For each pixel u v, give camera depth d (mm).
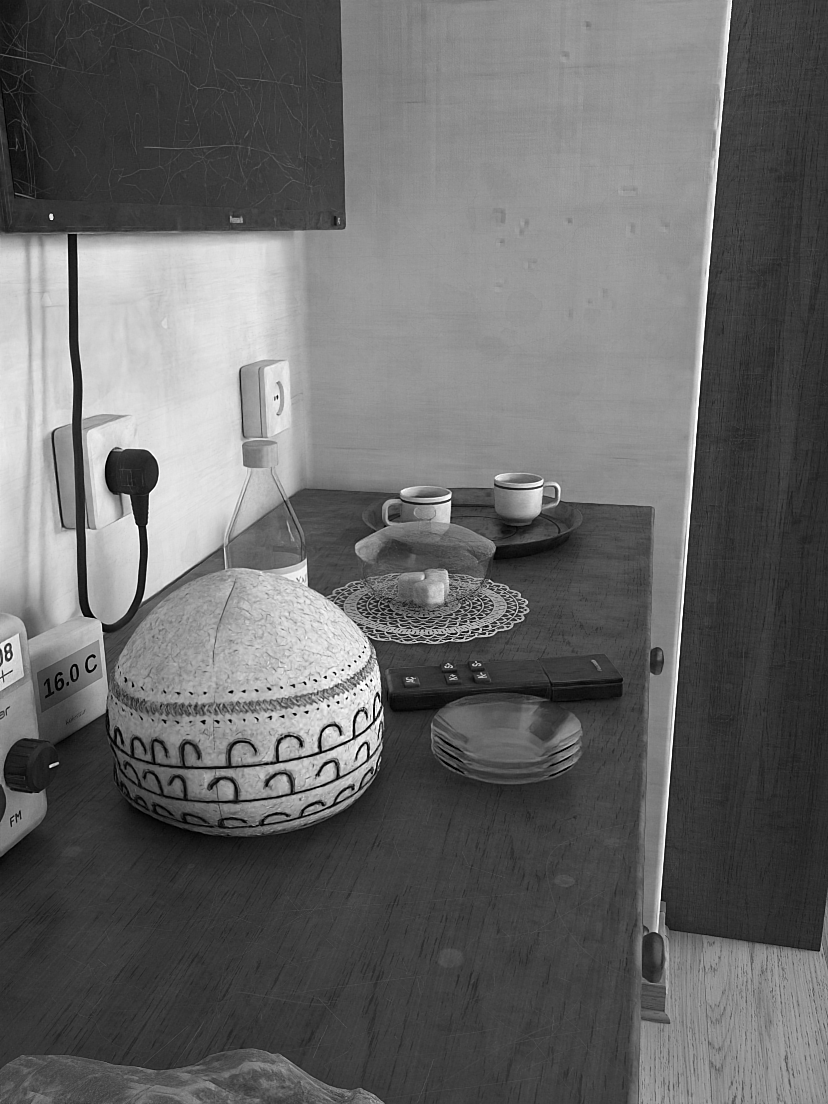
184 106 856
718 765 1678
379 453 1443
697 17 1205
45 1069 396
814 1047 1537
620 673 803
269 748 582
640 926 547
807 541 1542
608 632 935
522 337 1353
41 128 664
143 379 993
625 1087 444
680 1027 1574
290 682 589
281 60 1060
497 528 1243
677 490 1366
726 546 1571
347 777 620
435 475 1434
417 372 1397
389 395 1415
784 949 1741
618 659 877
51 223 682
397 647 904
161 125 819
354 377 1418
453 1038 470
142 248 976
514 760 712
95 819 645
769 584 1574
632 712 781
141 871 592
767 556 1562
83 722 758
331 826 635
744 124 1401
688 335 1308
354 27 1288
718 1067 1501
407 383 1405
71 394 873
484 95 1278
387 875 587
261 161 1024
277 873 590
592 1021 480
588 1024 478
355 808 654
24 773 580
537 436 1387
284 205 1093
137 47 776
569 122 1266
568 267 1316
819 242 1422
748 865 1718
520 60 1258
